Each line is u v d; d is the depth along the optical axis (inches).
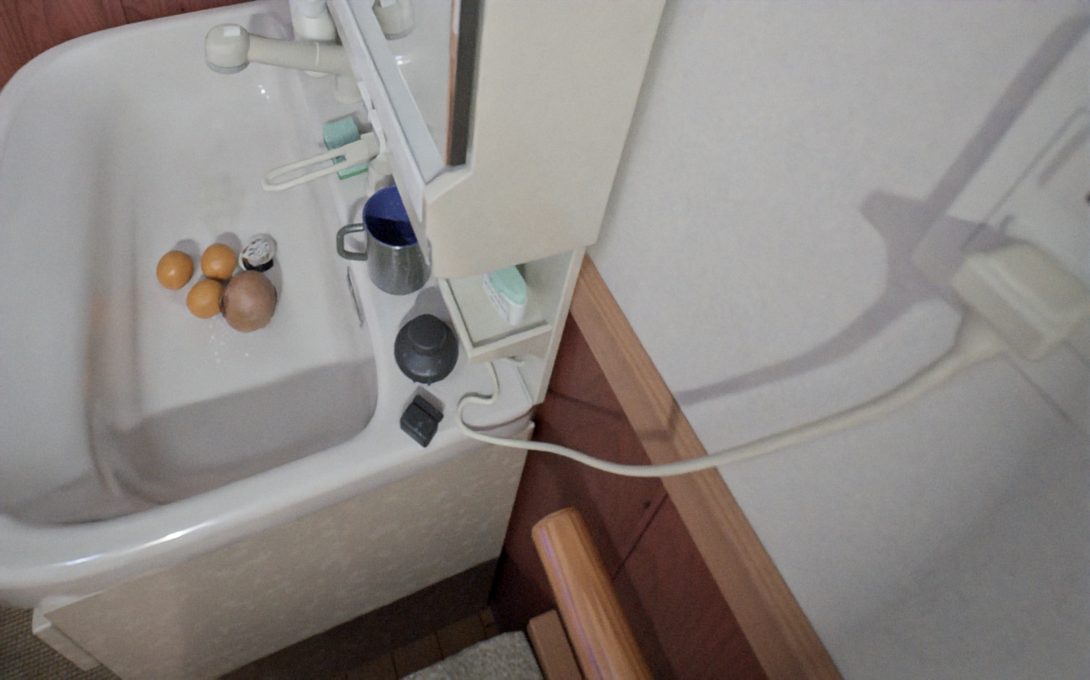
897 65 10.12
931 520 11.05
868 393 11.79
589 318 20.51
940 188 9.84
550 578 20.34
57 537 22.24
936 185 9.89
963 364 9.08
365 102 21.30
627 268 19.15
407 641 42.06
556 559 20.31
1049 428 9.02
